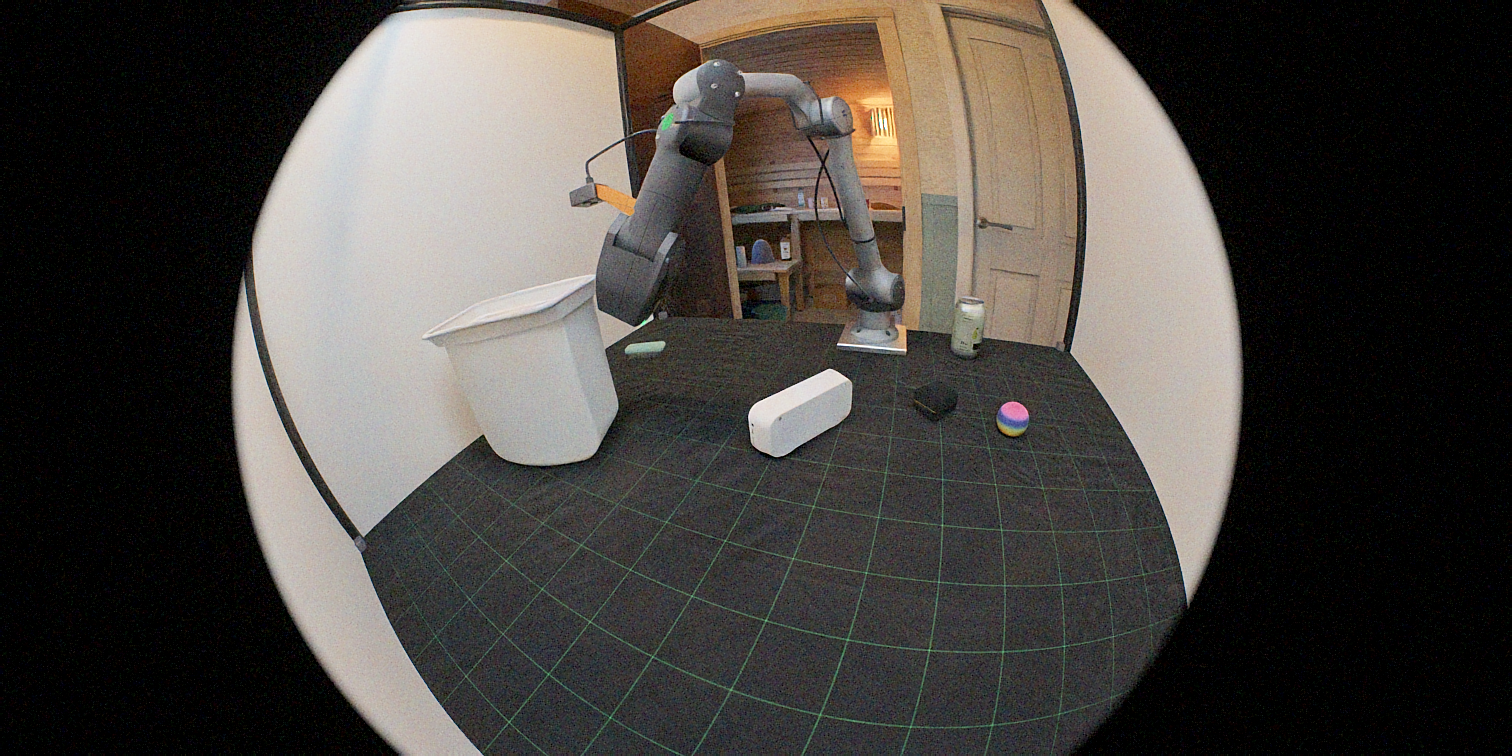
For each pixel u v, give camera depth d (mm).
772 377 640
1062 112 683
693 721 178
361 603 158
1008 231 1099
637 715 181
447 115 351
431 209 399
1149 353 270
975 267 1231
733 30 1010
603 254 395
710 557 327
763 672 215
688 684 209
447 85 317
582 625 257
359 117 184
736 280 1753
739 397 593
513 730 142
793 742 156
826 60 1614
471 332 356
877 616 244
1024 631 179
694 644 243
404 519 358
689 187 368
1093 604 159
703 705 191
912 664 195
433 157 365
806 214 2946
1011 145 905
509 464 482
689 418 554
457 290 488
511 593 280
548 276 678
